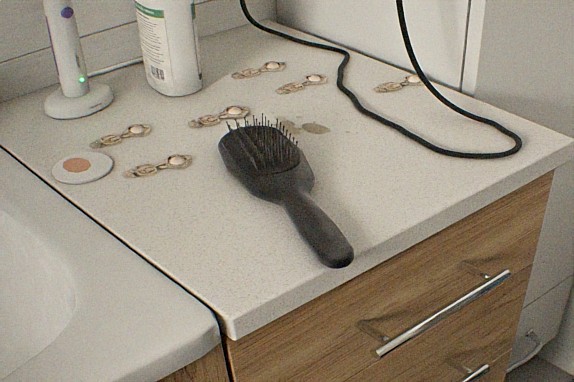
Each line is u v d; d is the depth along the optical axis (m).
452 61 0.866
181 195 0.685
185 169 0.719
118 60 0.906
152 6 0.758
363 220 0.663
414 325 0.710
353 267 0.635
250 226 0.652
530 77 0.934
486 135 0.784
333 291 0.657
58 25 0.732
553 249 1.281
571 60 0.980
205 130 0.777
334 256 0.600
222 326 0.580
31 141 0.755
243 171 0.689
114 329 0.548
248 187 0.680
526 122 0.808
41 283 0.663
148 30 0.784
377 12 0.903
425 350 0.846
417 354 0.838
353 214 0.669
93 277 0.593
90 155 0.728
